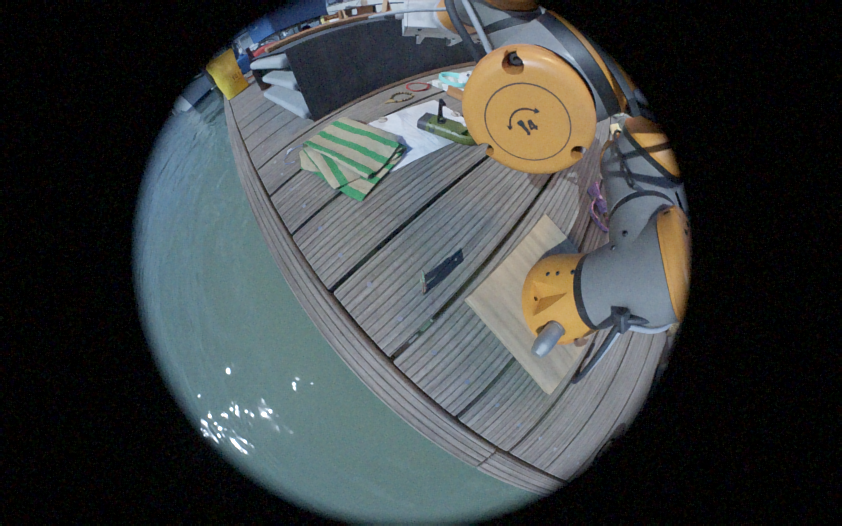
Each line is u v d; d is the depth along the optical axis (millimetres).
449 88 394
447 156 329
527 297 214
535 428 173
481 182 308
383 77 411
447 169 318
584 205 296
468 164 322
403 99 396
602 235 273
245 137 409
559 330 162
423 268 261
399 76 441
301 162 329
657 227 58
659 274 54
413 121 366
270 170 338
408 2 99
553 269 189
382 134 328
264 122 426
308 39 196
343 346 227
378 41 297
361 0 724
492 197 297
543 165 70
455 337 230
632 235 86
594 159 350
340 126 337
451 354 223
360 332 237
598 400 168
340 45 254
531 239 255
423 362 221
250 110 493
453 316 239
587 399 175
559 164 65
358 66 334
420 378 213
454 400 201
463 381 210
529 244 253
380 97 415
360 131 330
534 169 75
